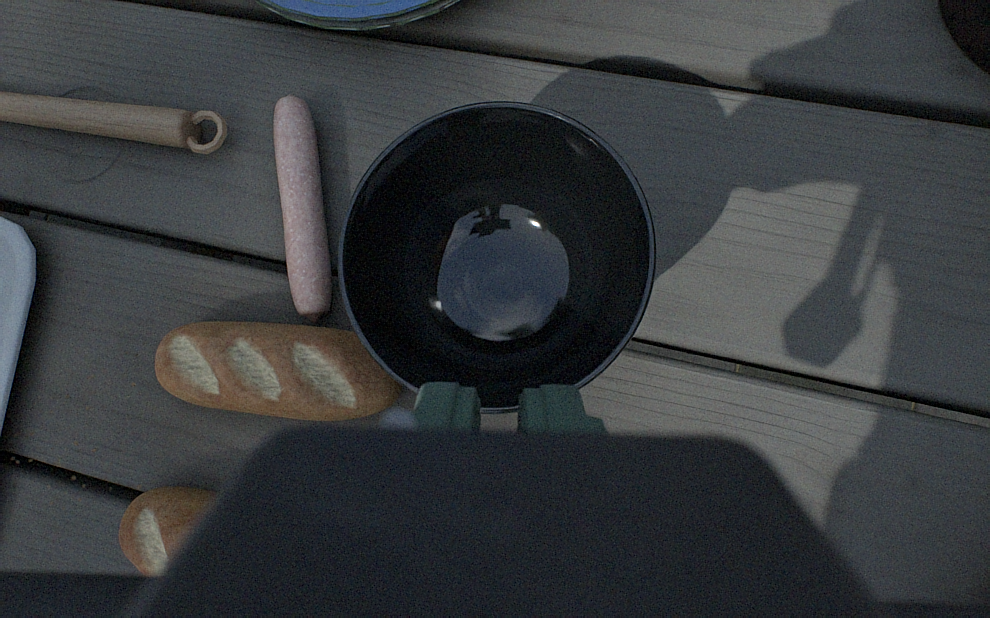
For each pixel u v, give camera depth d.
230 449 0.295
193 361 0.270
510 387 0.220
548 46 0.297
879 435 0.255
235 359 0.262
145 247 0.314
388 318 0.227
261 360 0.261
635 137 0.284
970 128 0.264
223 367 0.258
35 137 0.331
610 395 0.273
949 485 0.249
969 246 0.259
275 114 0.288
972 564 0.245
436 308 0.253
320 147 0.306
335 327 0.294
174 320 0.307
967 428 0.251
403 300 0.242
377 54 0.308
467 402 0.091
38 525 0.305
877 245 0.264
